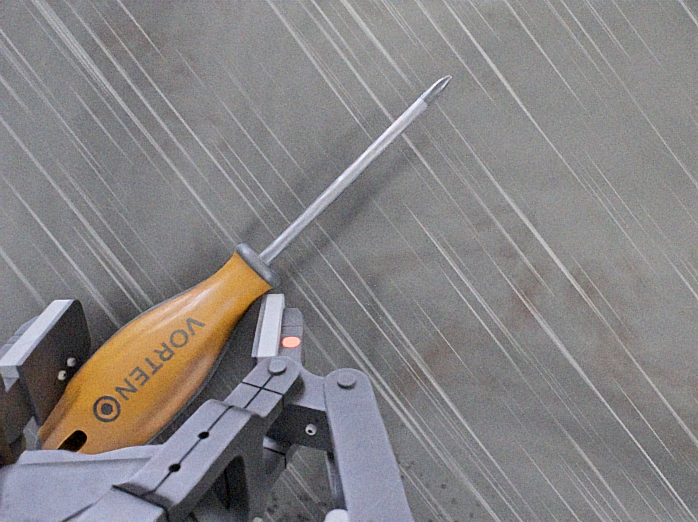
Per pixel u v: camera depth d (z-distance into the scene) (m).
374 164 0.196
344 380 0.129
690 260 0.207
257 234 0.191
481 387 0.197
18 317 0.182
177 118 0.189
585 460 0.200
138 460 0.109
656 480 0.203
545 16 0.204
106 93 0.187
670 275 0.206
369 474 0.105
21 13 0.185
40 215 0.183
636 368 0.204
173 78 0.189
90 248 0.185
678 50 0.209
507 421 0.198
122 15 0.188
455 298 0.197
